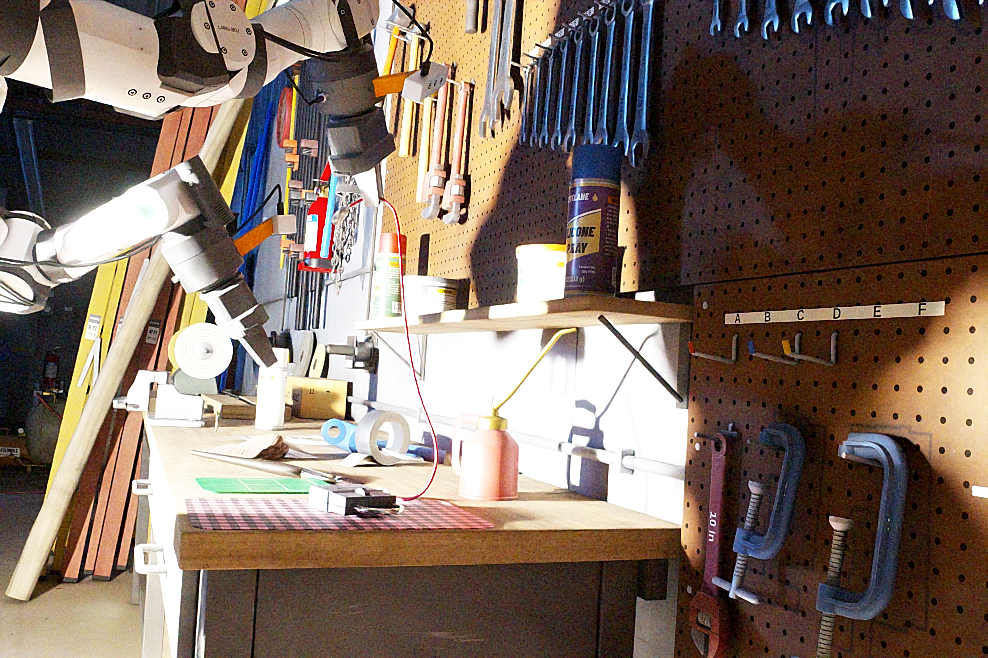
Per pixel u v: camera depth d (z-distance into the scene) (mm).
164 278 4029
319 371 3023
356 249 2828
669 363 1156
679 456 1118
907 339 771
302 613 913
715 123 1061
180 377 3335
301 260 3453
